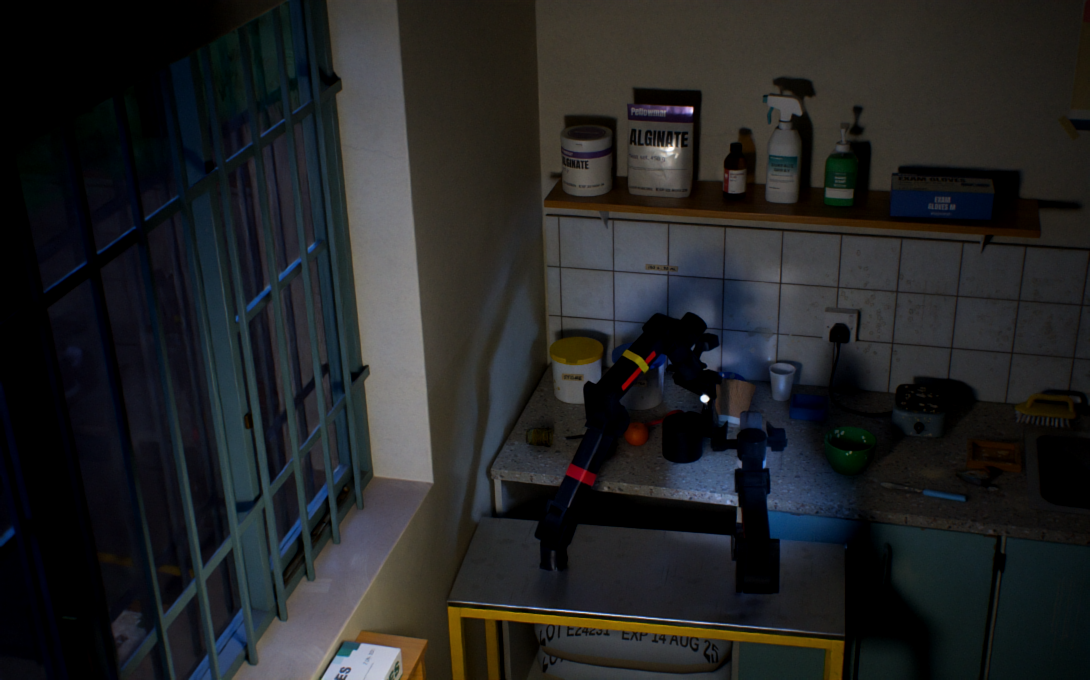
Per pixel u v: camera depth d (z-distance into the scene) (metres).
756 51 3.561
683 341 3.331
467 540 3.475
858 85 3.537
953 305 3.715
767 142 3.657
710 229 3.785
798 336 3.861
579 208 3.633
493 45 3.324
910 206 3.463
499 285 3.551
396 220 2.904
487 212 3.395
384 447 3.165
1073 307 3.640
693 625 3.099
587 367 3.808
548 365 4.108
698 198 3.628
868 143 3.595
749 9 3.519
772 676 3.644
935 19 3.424
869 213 3.502
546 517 3.255
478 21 3.197
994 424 3.704
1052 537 3.273
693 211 3.562
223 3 2.038
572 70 3.699
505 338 3.649
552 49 3.687
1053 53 3.394
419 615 3.160
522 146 3.645
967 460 3.510
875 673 3.562
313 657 2.638
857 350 3.837
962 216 3.450
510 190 3.573
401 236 2.918
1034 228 3.385
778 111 3.615
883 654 3.531
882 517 3.358
